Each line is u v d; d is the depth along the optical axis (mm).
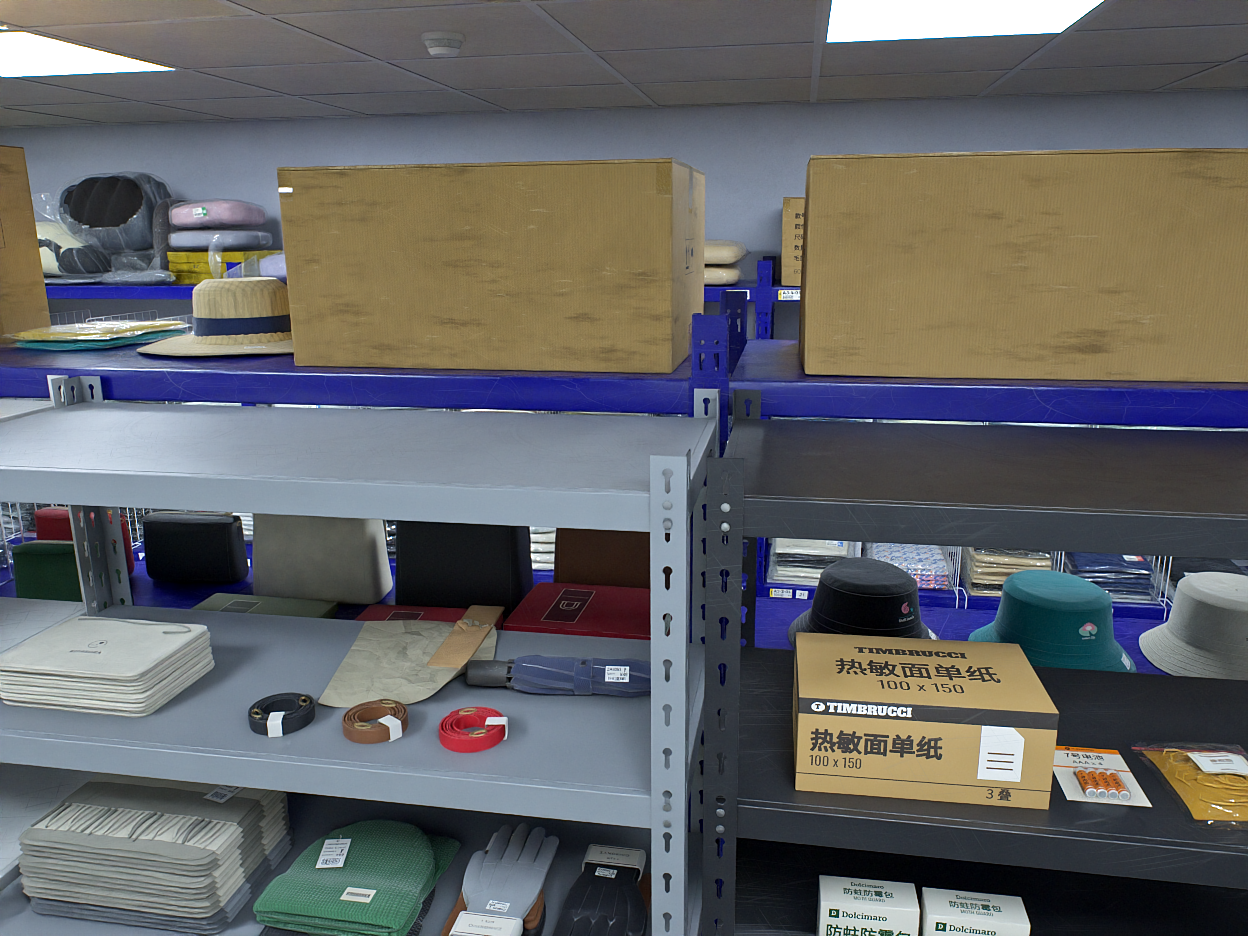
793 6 2033
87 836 1286
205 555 1977
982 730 984
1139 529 868
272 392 1442
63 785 1620
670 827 1027
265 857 1384
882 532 911
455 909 1256
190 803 1353
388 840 1367
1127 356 1269
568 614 1531
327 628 1464
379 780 1082
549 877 1379
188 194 4148
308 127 3982
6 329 1824
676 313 1401
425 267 1411
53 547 1800
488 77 2955
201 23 2141
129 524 4019
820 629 1647
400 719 1153
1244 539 854
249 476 1027
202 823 1312
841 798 1018
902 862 1404
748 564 1359
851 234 1289
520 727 1169
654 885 1048
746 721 1178
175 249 3849
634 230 1338
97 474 1051
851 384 1287
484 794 1062
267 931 1255
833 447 1133
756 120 3664
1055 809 996
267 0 1933
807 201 1362
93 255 3820
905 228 1276
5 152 1808
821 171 1275
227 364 1518
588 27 2227
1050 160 1228
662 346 1370
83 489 1059
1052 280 1263
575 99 3484
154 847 1258
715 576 949
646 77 2984
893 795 1017
